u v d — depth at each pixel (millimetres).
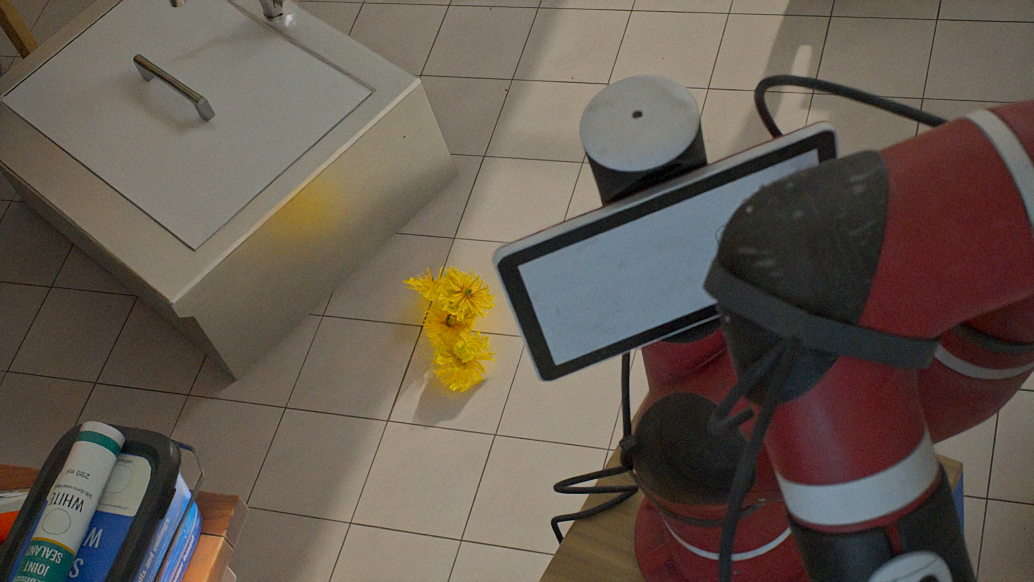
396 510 2673
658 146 1049
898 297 817
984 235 812
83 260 3195
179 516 1767
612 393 2708
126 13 3183
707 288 857
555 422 2701
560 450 2666
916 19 3046
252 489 2768
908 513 866
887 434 850
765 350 836
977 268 818
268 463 2793
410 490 2690
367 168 2893
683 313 1203
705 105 3044
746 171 1101
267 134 2881
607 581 1550
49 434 2949
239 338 2869
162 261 2757
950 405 1181
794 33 3100
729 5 3186
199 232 2777
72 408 2973
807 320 807
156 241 2789
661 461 1235
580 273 1132
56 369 3040
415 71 3289
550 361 1199
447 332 2842
